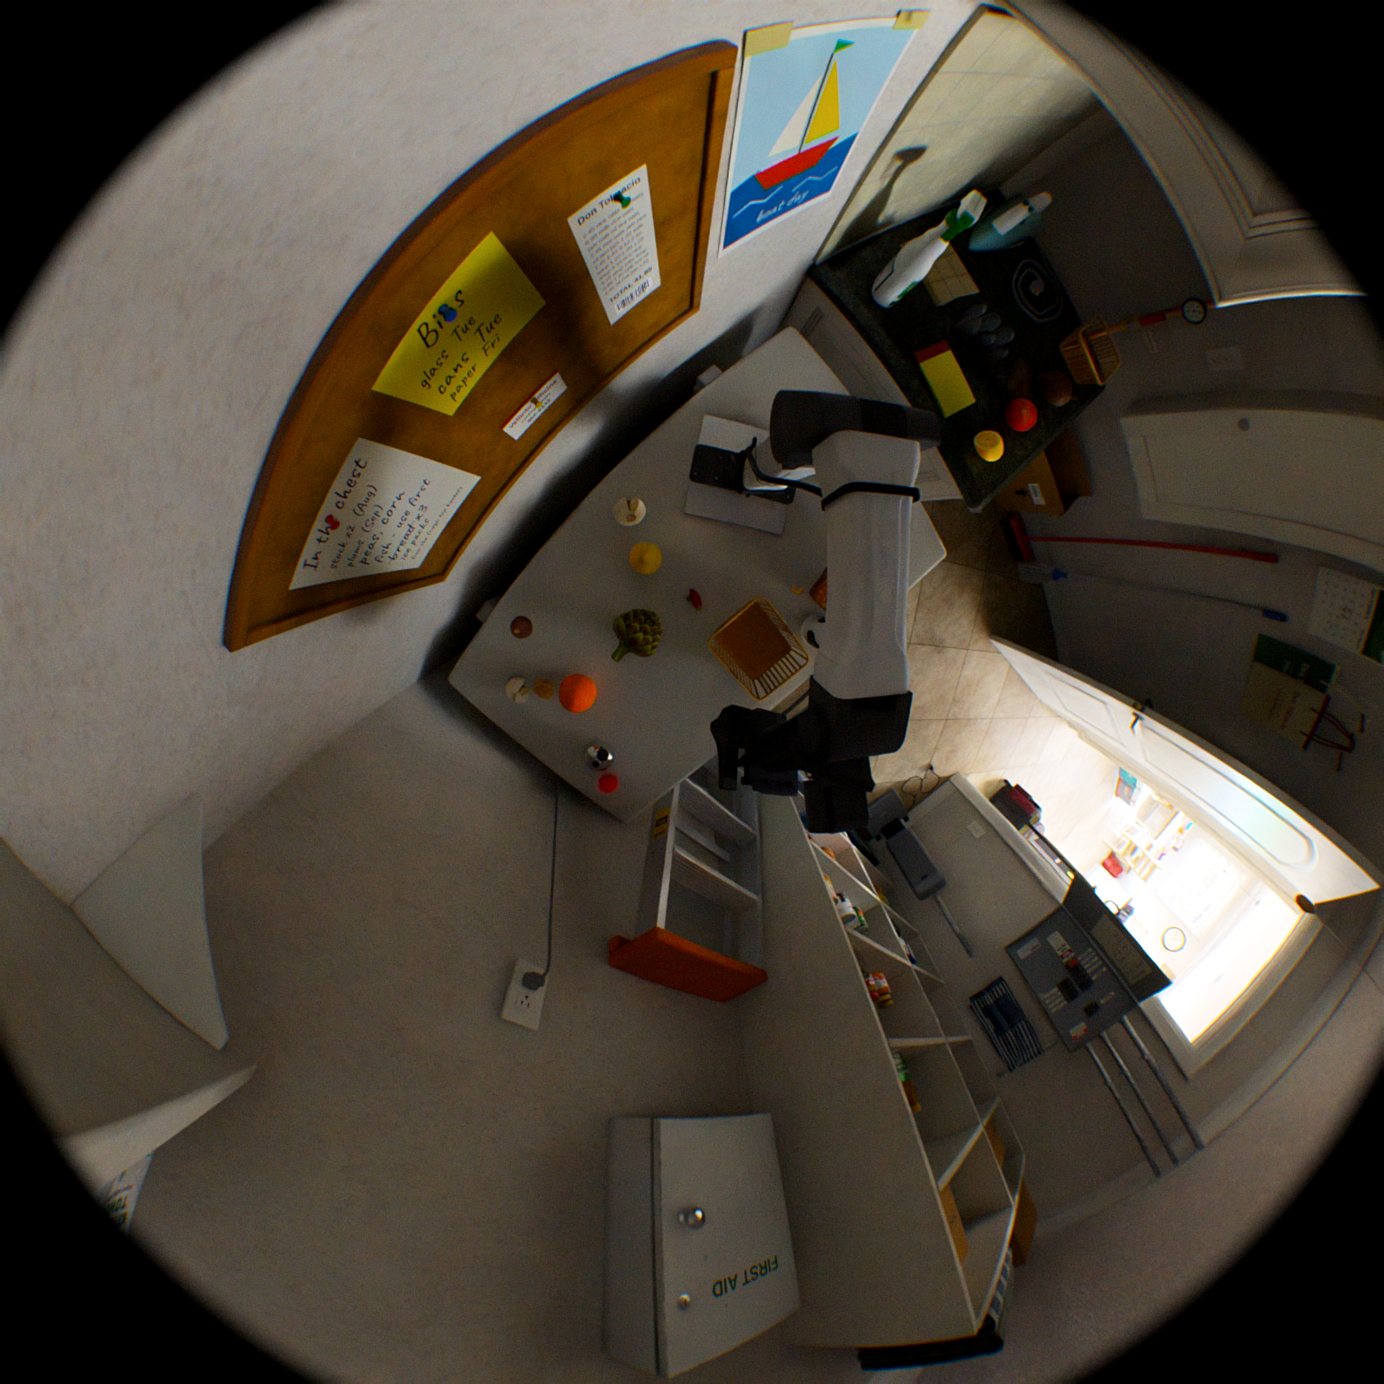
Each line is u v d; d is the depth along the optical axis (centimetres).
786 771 38.4
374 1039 23.7
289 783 34.8
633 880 89.1
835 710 24.0
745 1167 31.0
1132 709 81.5
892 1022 89.7
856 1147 34.5
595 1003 53.8
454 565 46.2
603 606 67.8
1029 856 135.7
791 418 21.1
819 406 16.6
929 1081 65.2
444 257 9.0
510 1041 37.4
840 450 17.9
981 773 211.4
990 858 154.7
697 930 92.8
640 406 55.5
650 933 61.5
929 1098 60.6
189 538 7.8
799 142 9.9
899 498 18.7
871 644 22.2
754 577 67.1
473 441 27.8
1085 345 34.3
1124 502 73.7
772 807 130.4
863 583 20.9
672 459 56.8
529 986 45.4
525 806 77.8
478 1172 18.3
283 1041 14.7
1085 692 112.3
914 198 21.4
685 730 80.7
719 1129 35.8
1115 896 289.8
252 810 27.5
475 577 61.4
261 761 26.6
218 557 10.6
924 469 64.9
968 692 180.7
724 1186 26.6
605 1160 29.2
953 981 124.6
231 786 21.8
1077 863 326.6
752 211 18.7
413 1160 14.9
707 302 34.3
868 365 50.9
